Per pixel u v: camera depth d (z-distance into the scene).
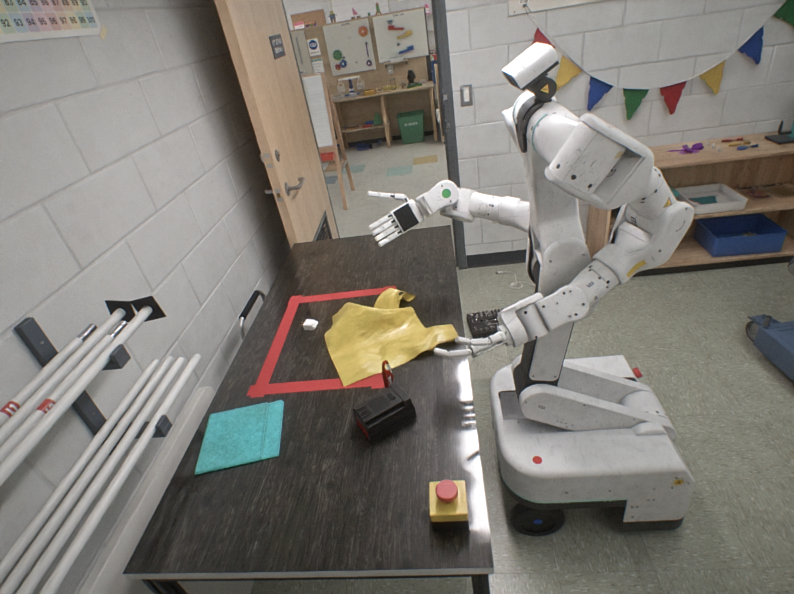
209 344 1.764
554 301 1.015
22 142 1.048
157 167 1.546
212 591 1.386
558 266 1.137
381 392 1.066
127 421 1.172
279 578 0.844
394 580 1.522
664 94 2.468
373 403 1.041
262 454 1.035
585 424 1.459
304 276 1.742
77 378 0.970
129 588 1.131
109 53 1.362
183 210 1.676
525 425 1.715
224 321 1.895
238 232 2.099
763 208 2.480
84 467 1.076
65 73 1.191
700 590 1.357
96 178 1.267
